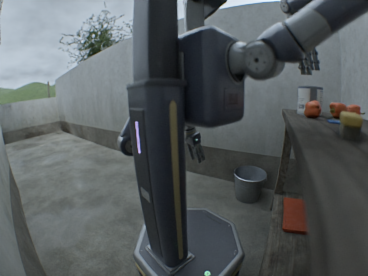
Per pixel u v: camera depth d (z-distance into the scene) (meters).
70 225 0.909
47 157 2.186
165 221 0.414
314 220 0.099
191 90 0.402
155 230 0.450
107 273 0.609
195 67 0.377
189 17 0.441
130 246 0.821
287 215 0.776
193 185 1.558
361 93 0.591
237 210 1.148
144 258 0.524
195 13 0.444
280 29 0.263
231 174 1.575
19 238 0.421
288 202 0.890
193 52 0.372
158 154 0.367
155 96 0.337
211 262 0.506
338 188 0.106
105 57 2.319
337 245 0.055
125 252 0.771
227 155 1.559
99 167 1.942
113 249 0.780
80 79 2.963
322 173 0.138
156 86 0.332
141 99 0.359
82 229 0.897
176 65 0.370
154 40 0.324
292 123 0.434
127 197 1.344
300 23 0.231
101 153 2.464
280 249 0.584
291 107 1.153
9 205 0.518
